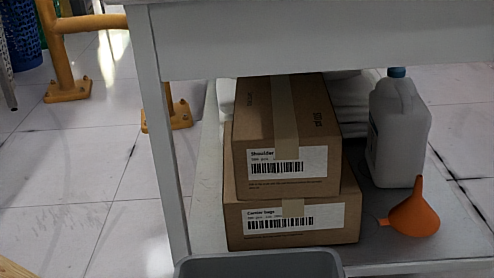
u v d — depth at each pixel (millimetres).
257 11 723
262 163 974
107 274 1358
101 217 1592
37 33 3018
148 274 1348
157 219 1565
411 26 741
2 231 1557
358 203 1032
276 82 1198
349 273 1034
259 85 1189
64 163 1918
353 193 1024
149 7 716
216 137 1574
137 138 2070
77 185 1771
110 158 1932
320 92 1129
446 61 772
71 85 2521
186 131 2101
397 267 1029
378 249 1069
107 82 2677
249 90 1165
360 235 1113
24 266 1406
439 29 745
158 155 839
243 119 1028
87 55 3125
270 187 1003
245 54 756
